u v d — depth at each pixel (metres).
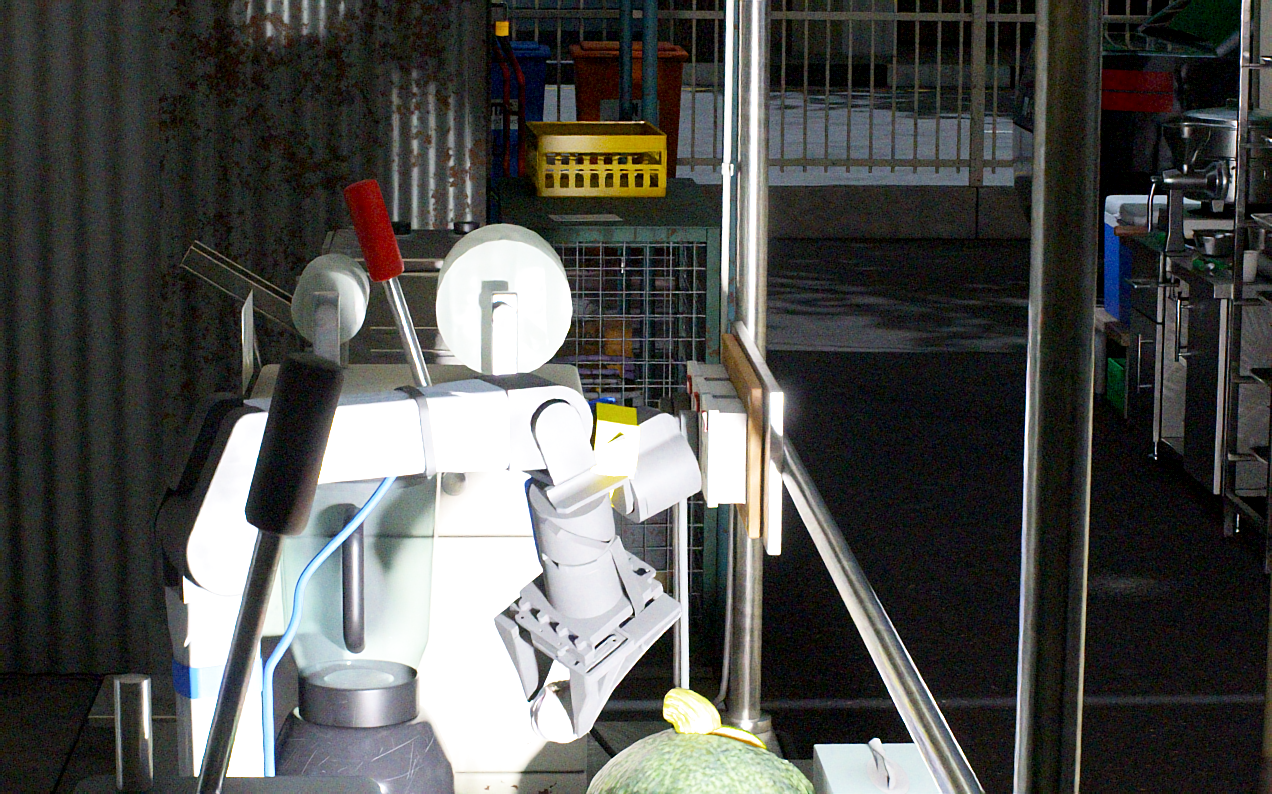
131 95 6.612
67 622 6.782
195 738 2.187
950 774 1.795
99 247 6.663
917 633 7.266
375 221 2.786
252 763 2.205
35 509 6.749
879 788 2.904
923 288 13.142
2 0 6.574
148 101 6.621
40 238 6.659
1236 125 8.112
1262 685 6.805
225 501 2.146
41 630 6.794
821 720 6.524
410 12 6.609
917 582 7.777
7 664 6.802
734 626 3.184
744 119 3.100
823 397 10.455
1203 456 8.455
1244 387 8.287
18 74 6.589
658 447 2.302
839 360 11.231
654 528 6.979
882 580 7.797
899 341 11.686
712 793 2.601
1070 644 1.501
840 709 6.610
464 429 2.229
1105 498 8.822
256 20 6.607
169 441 6.729
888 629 2.128
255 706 2.200
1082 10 1.452
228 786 1.633
